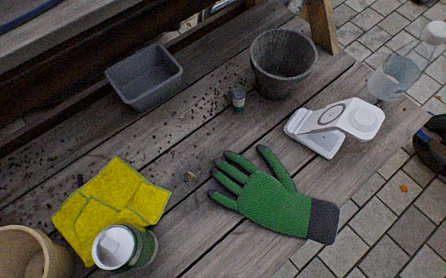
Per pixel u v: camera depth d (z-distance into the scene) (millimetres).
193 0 586
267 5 677
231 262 428
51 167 495
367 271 1234
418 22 1900
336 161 499
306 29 641
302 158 502
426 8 1960
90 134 526
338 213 445
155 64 580
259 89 543
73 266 427
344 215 1340
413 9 1957
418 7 1965
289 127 512
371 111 405
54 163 501
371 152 506
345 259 1257
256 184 456
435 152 1361
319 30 592
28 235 371
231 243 440
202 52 613
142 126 532
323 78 580
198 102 556
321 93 564
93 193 469
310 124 485
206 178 487
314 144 501
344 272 1235
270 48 529
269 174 489
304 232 435
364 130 393
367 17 1924
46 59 465
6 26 297
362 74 584
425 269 1237
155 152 509
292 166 496
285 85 466
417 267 1240
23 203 469
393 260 1253
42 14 313
